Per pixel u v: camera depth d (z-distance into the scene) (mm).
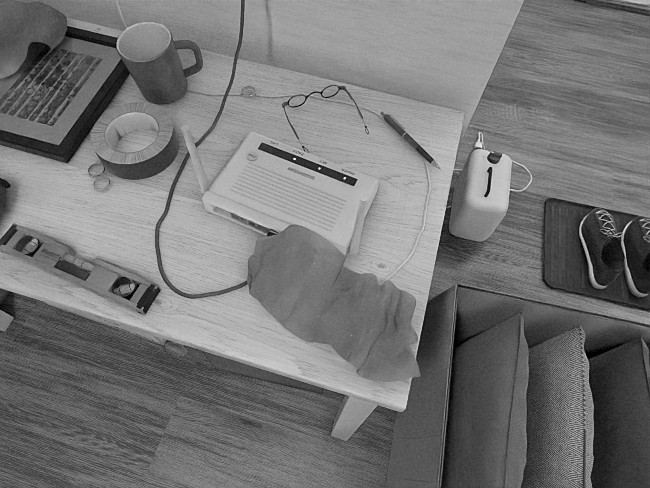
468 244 1506
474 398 948
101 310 599
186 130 548
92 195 679
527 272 1465
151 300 597
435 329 1015
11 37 810
